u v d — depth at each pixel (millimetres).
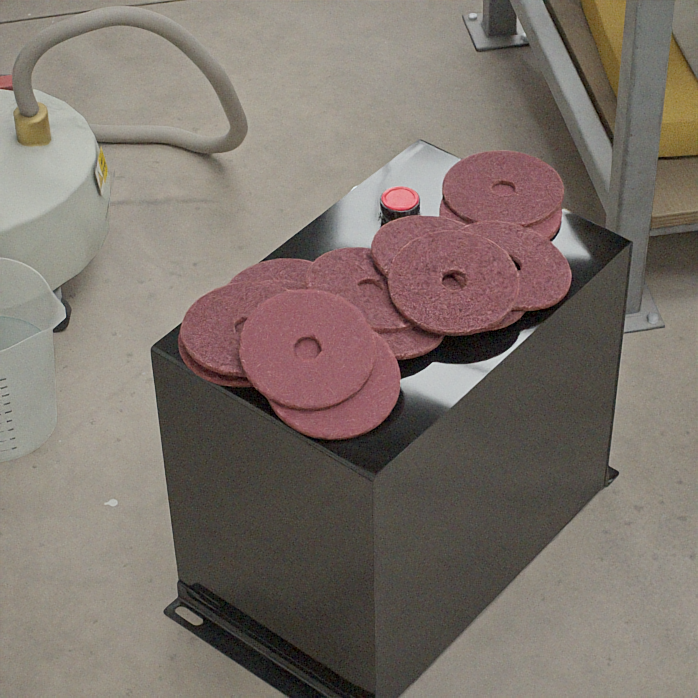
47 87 2530
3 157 2093
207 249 2288
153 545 1948
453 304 1668
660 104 2000
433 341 1660
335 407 1596
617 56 2241
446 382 1639
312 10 2667
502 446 1743
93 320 2195
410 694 1815
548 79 2335
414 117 2484
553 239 1778
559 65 2319
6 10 2668
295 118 2481
